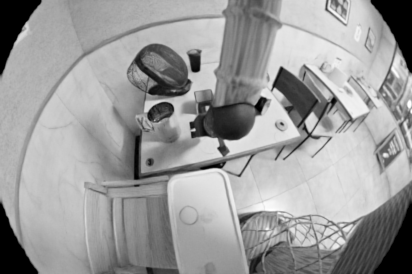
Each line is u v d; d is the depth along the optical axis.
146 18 0.512
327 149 1.256
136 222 0.515
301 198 1.009
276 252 0.564
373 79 0.912
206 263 0.295
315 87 0.676
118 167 0.892
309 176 1.115
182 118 0.594
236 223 0.354
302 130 1.426
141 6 0.435
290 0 0.451
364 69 0.943
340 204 0.865
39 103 0.219
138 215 0.535
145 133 0.560
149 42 0.652
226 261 0.295
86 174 0.521
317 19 0.533
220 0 0.503
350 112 0.606
